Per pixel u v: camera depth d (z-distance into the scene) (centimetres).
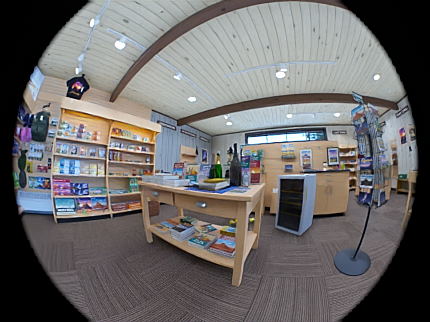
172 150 393.2
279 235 137.4
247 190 80.8
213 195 74.4
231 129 524.7
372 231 45.8
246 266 86.5
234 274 64.5
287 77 178.5
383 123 119.0
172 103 298.5
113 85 173.0
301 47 98.6
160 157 349.1
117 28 56.5
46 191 63.5
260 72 180.8
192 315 32.6
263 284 59.1
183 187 99.9
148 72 169.0
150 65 152.6
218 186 86.8
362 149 55.5
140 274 62.2
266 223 185.5
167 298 44.5
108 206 165.8
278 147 252.7
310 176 134.9
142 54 119.4
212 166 124.2
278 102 248.6
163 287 55.0
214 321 28.5
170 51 131.3
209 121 437.4
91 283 24.6
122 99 228.3
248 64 164.5
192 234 117.3
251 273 75.5
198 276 74.5
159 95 253.0
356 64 62.5
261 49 126.4
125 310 19.9
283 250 101.2
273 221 189.6
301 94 218.6
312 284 40.0
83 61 73.7
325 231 109.7
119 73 146.6
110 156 182.2
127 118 197.1
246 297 48.5
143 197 123.4
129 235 123.1
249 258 98.9
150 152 288.2
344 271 31.0
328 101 185.9
